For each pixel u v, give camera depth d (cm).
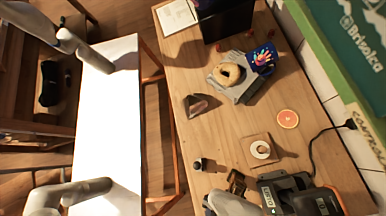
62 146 182.0
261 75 64.0
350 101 15.3
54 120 165.4
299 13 18.6
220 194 26.5
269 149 55.6
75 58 189.1
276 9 75.6
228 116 67.7
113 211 79.0
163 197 132.3
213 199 26.7
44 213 41.2
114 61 106.0
